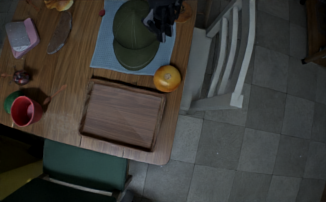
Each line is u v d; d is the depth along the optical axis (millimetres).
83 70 788
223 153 1515
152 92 750
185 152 1518
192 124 1524
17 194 740
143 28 701
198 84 1078
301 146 1509
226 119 1523
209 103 766
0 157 1063
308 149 1507
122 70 785
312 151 1506
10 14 1576
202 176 1510
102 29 792
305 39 1541
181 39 788
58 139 779
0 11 1580
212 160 1514
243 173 1507
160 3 451
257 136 1516
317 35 1411
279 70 1533
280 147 1511
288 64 1534
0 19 1577
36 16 800
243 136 1518
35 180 904
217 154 1515
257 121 1521
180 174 1512
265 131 1517
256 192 1500
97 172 1032
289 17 1550
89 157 1042
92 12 797
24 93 787
